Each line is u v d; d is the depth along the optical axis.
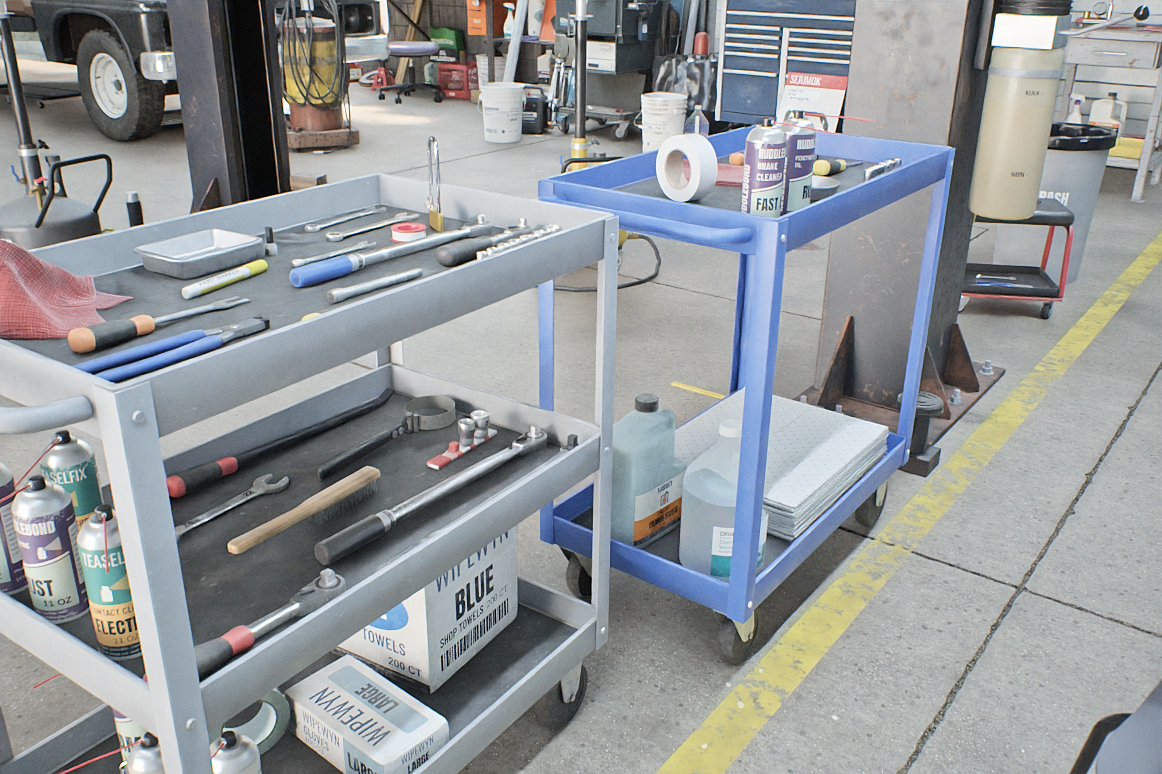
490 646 1.765
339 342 1.112
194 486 1.529
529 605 1.878
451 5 9.463
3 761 1.436
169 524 0.980
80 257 1.348
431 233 1.585
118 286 1.326
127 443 0.922
